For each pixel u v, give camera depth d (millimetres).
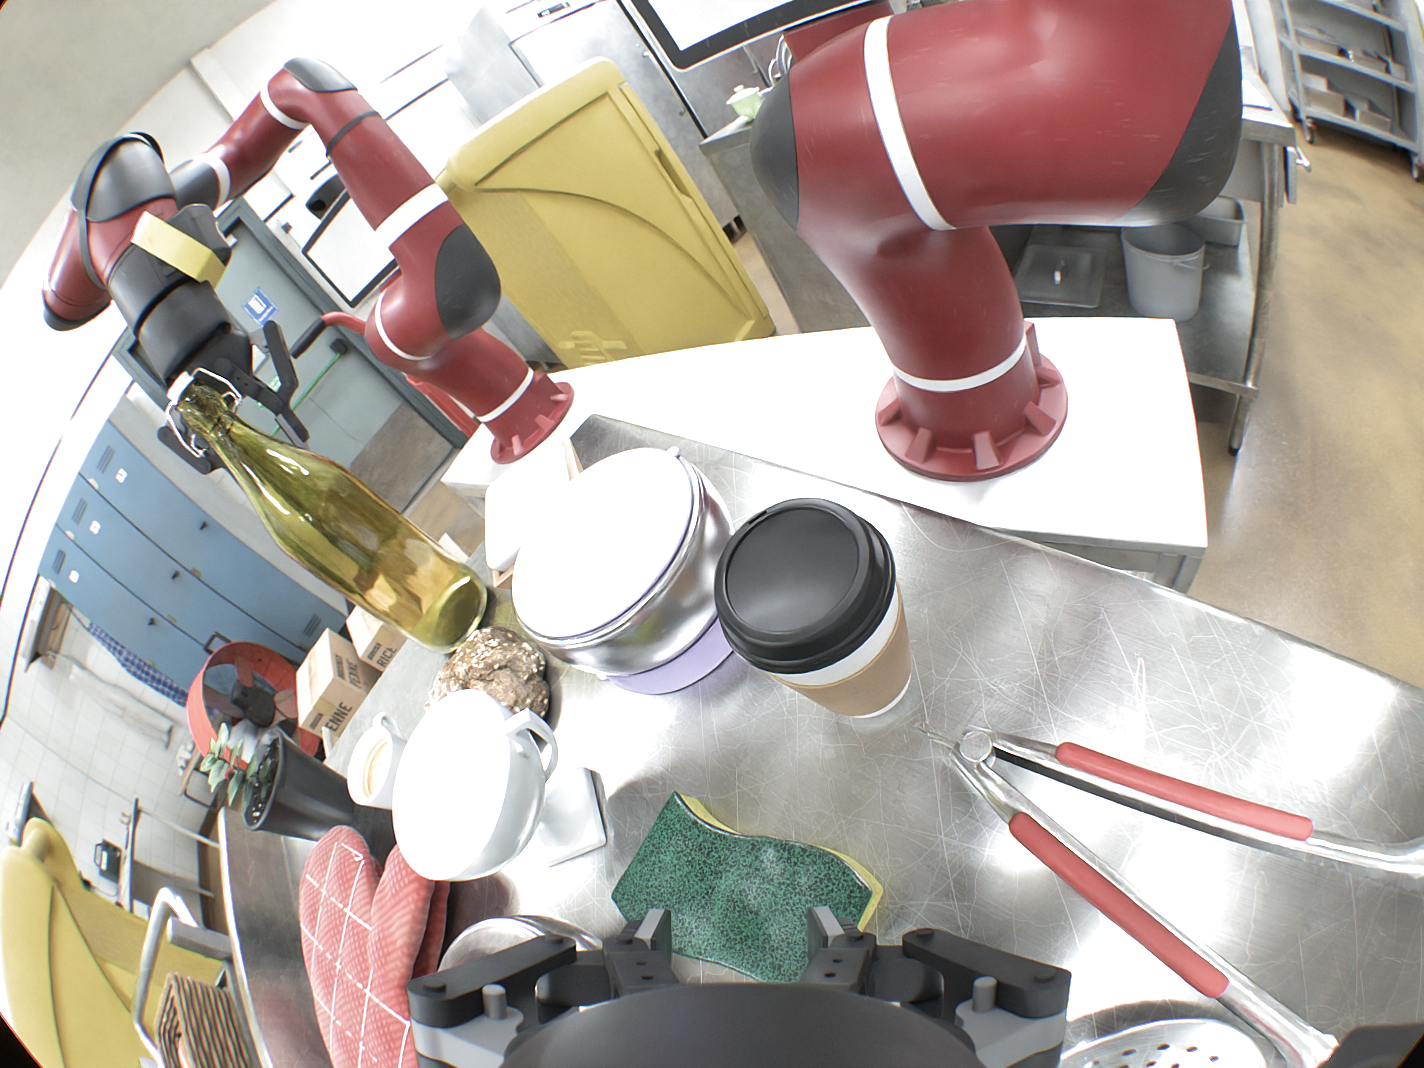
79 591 1256
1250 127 397
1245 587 774
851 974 82
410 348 695
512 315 2661
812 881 180
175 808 2021
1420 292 584
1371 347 728
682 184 1710
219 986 226
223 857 295
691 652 285
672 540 258
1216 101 110
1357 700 106
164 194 200
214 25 1039
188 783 1989
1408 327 620
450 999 67
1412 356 595
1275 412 898
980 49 162
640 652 259
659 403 814
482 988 75
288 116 410
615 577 264
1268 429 894
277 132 421
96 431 1502
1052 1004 59
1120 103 137
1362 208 861
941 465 484
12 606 1080
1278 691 138
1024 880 160
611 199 1556
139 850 1507
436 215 566
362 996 193
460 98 2397
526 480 468
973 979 79
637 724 299
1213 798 120
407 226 550
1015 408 444
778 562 186
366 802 293
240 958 206
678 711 292
